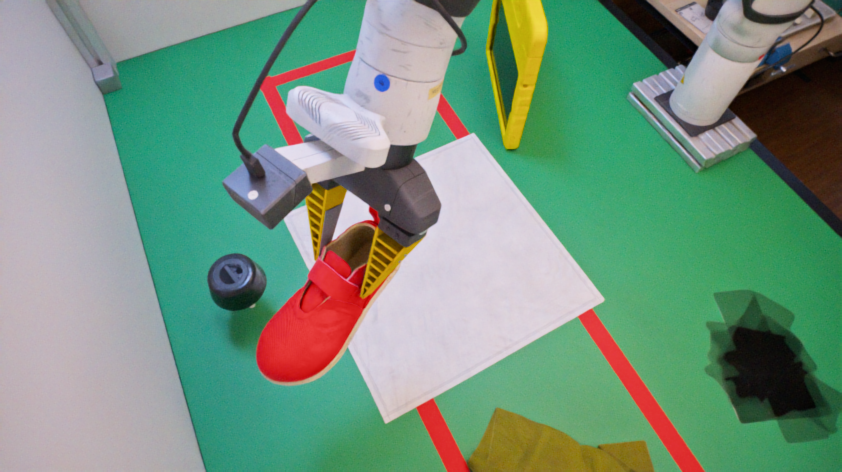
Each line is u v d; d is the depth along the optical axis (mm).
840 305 807
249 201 346
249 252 850
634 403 733
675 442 707
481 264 840
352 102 399
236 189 351
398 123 399
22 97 600
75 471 391
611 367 758
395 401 733
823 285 824
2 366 357
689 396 738
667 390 742
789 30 1340
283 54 1079
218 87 1032
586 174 930
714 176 929
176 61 1069
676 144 947
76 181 665
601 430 715
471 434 712
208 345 772
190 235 865
